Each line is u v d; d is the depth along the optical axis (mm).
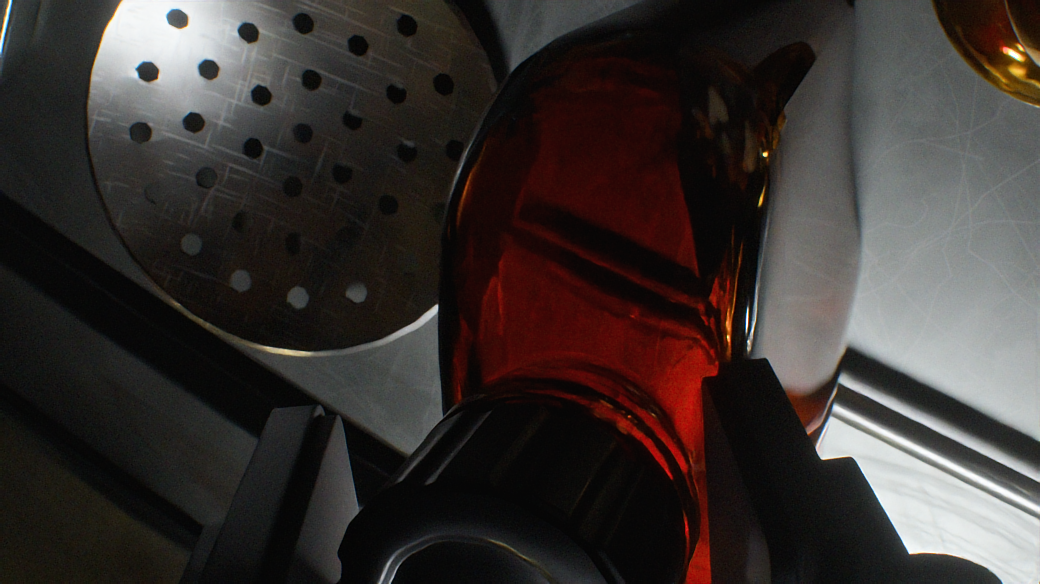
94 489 406
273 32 320
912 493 315
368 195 333
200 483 401
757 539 98
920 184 286
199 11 316
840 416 298
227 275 343
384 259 335
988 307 291
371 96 323
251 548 98
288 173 337
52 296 397
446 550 105
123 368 395
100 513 409
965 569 88
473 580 104
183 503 408
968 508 311
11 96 372
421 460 109
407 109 320
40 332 404
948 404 303
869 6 276
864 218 294
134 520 404
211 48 323
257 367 416
